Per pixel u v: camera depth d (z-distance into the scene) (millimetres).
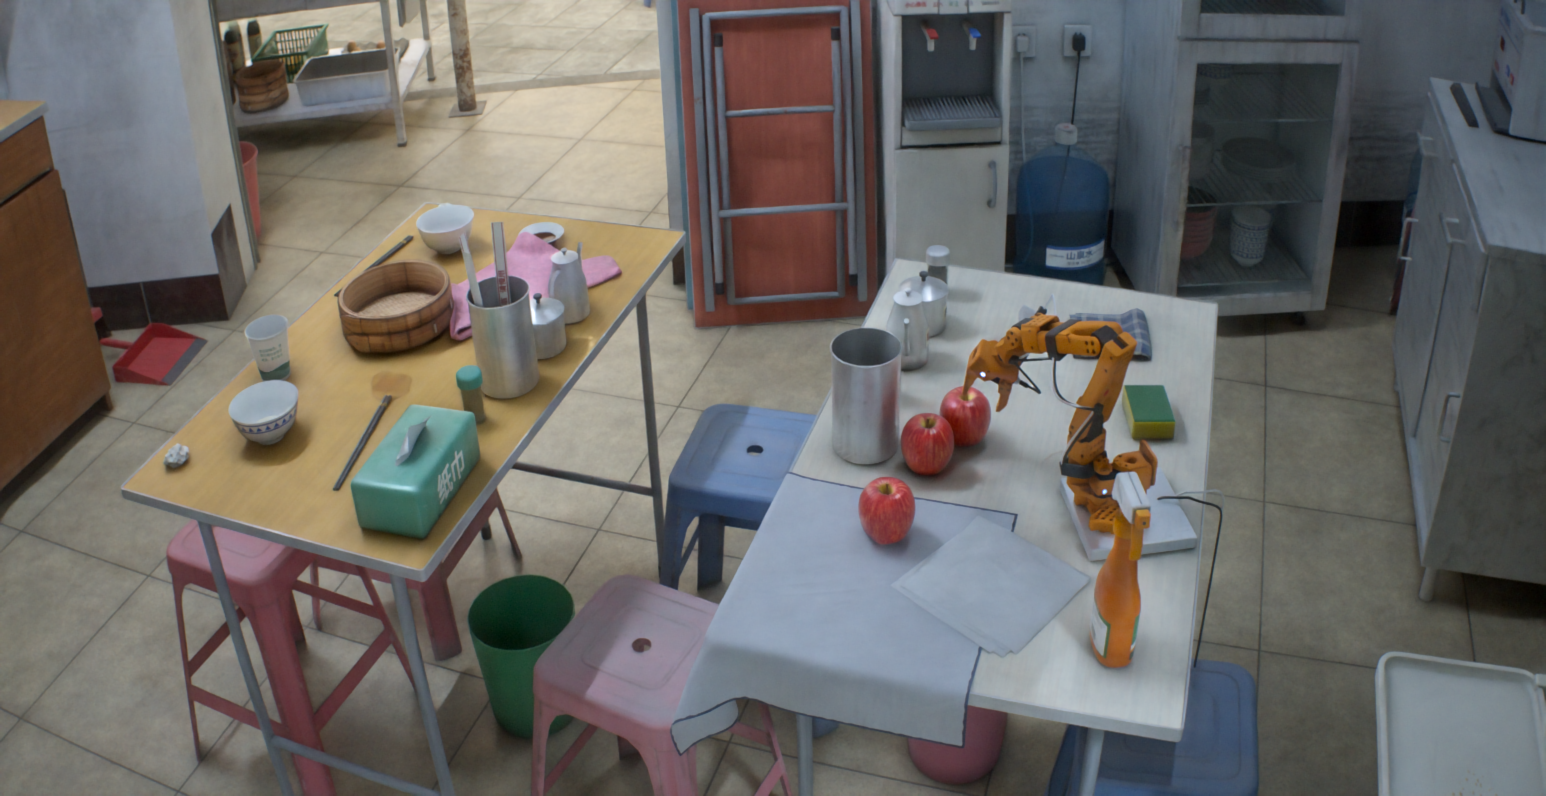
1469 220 2473
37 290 3208
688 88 3581
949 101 3496
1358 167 3969
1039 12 3695
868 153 3666
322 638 2787
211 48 3848
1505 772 1350
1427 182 3070
